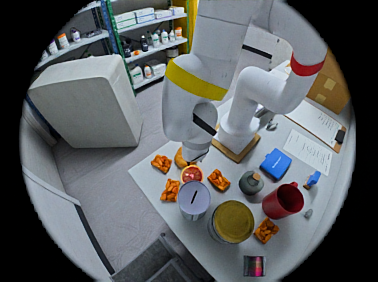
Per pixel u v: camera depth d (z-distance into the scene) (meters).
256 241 0.377
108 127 1.380
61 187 1.305
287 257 0.343
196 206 0.345
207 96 0.236
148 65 2.296
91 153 1.611
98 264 0.852
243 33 0.189
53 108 1.147
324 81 0.658
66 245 0.696
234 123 0.484
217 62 0.209
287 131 0.618
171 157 0.545
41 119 1.607
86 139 1.515
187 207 0.344
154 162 0.519
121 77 1.204
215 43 0.192
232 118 0.478
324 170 0.498
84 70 1.036
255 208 0.432
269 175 0.495
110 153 1.612
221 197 0.456
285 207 0.426
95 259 0.870
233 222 0.289
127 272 0.785
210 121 0.303
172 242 1.103
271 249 0.361
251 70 0.363
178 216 0.423
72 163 1.530
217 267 0.343
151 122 1.896
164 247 0.884
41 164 1.178
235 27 0.177
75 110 1.186
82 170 1.480
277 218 0.391
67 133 1.421
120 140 1.550
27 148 1.051
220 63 0.210
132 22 1.568
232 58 0.210
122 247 1.071
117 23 1.469
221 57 0.204
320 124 0.641
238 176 0.497
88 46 1.723
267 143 0.580
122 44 1.813
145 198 1.317
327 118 0.667
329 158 0.528
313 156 0.538
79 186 1.372
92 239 1.036
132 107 1.472
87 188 1.363
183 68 0.206
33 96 1.016
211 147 0.571
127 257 1.028
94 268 0.770
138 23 1.624
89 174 1.454
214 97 0.247
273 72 0.778
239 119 0.461
